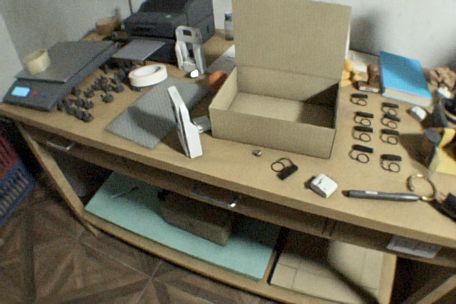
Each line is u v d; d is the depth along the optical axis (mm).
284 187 544
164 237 1163
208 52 928
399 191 515
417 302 687
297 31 593
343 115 677
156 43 829
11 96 815
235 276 1082
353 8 826
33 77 818
